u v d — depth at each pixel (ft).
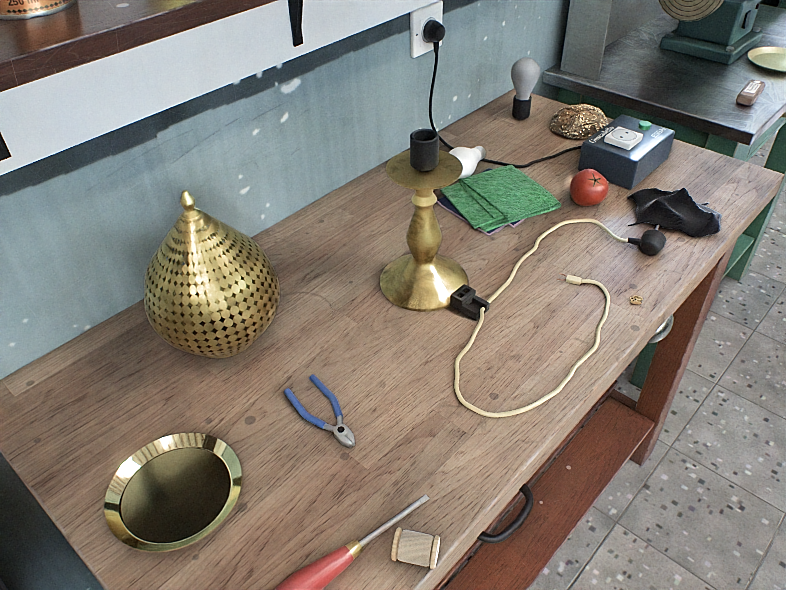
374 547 2.231
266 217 3.641
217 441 2.539
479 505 2.339
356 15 3.483
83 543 2.271
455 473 2.441
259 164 3.435
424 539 2.141
